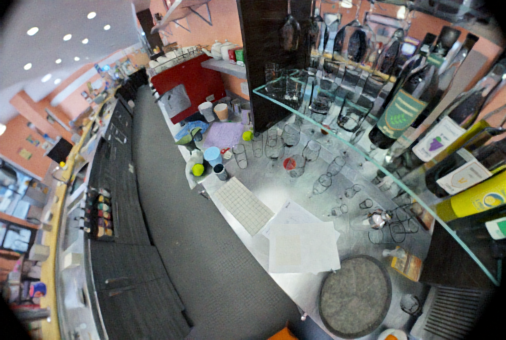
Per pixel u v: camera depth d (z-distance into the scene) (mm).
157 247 1220
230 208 588
